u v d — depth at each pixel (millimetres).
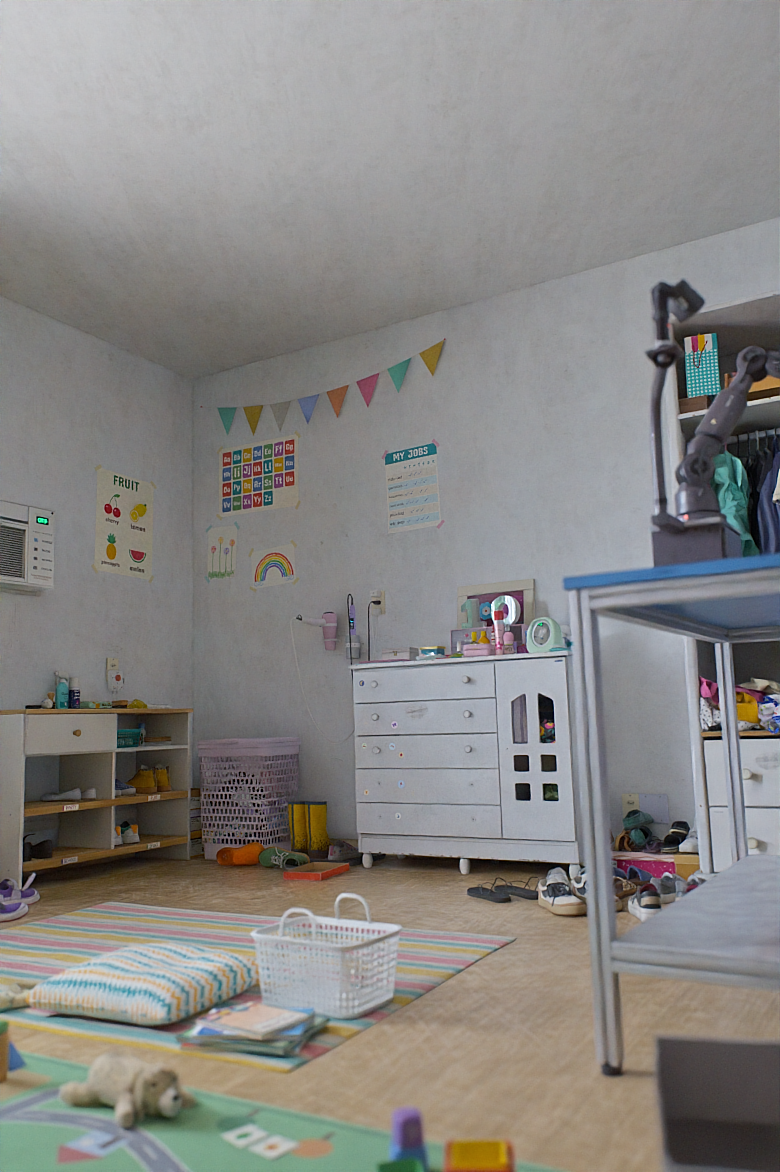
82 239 3945
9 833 3826
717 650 2781
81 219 3791
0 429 4353
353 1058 1807
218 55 2894
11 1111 1597
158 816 4730
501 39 2862
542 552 4312
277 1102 1608
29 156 3371
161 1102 1529
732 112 3243
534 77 3034
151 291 4427
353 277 4347
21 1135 1500
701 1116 1196
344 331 4940
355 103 3134
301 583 4988
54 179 3514
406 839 4070
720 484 3575
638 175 3600
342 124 3241
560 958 2510
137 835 4401
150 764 4795
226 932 2928
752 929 1772
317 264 4215
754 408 3465
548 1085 1647
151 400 5233
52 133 3246
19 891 3524
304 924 3008
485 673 3944
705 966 1611
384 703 4177
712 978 1603
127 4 2683
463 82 3047
